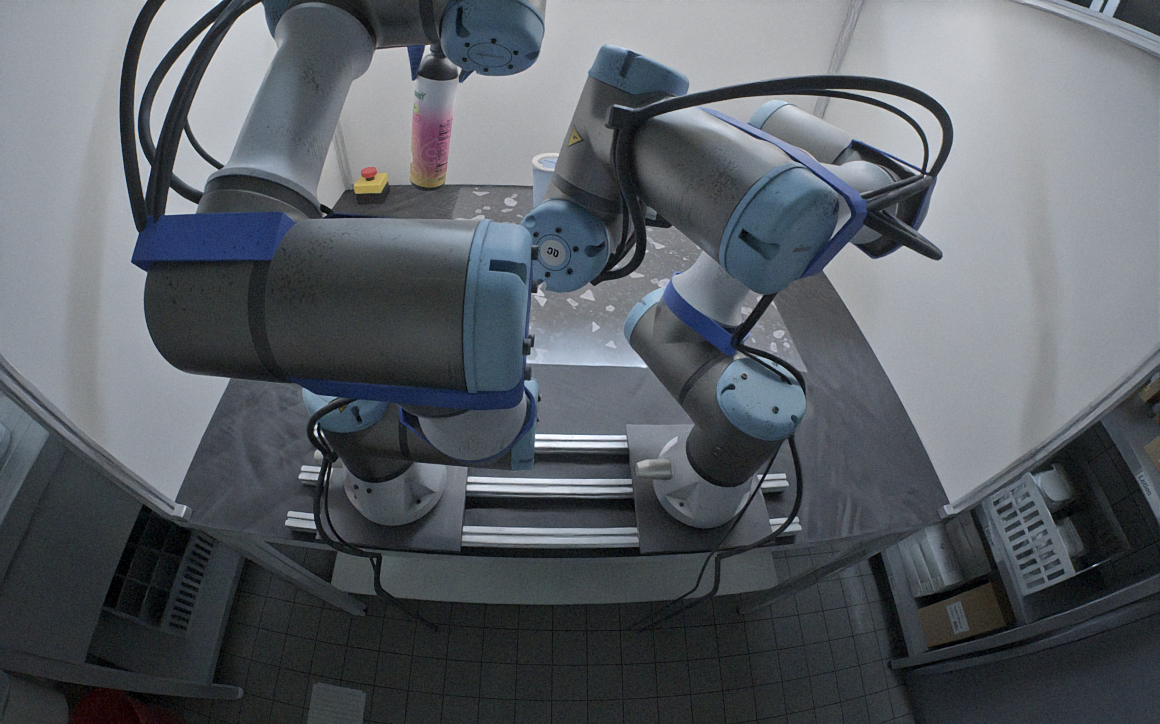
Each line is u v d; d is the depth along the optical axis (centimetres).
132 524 62.6
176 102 13.3
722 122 19.6
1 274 23.3
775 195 16.2
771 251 17.3
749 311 81.7
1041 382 40.7
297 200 17.8
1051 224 37.9
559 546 50.1
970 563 96.3
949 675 83.8
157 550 87.8
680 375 44.3
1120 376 28.4
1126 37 20.6
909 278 67.0
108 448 37.5
